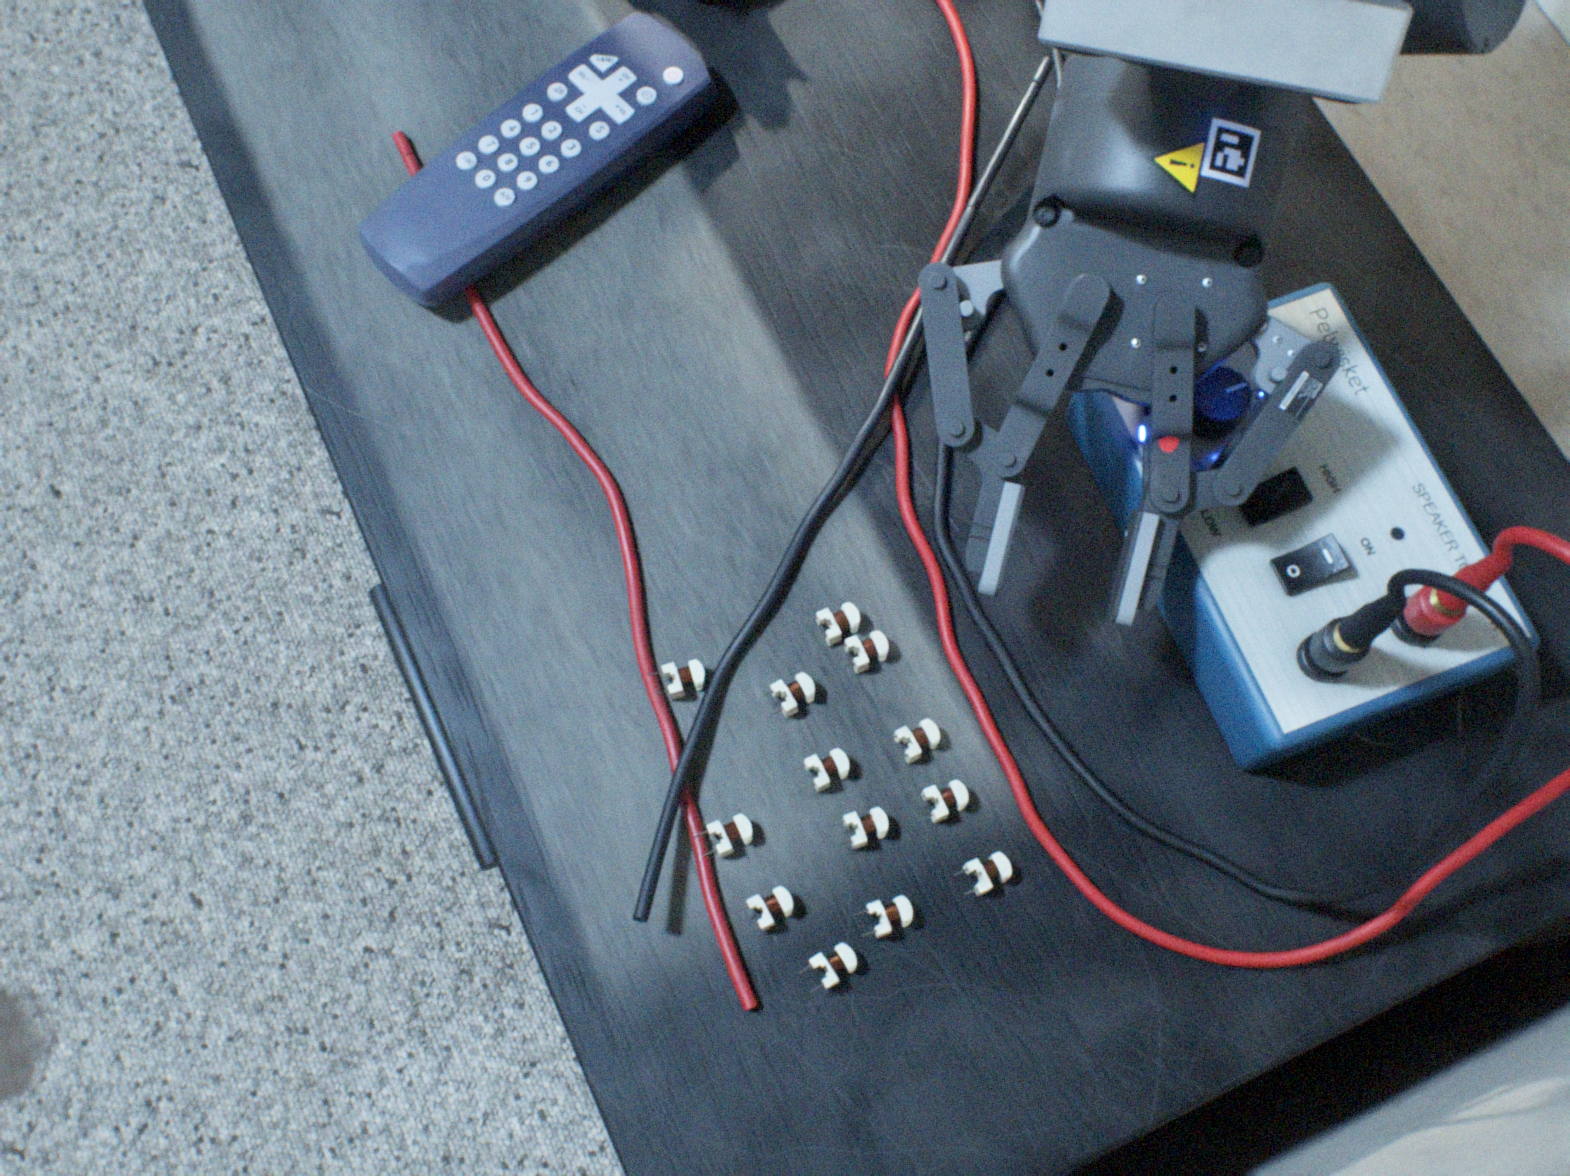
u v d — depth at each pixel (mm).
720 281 570
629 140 565
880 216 580
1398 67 569
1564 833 501
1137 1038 480
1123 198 434
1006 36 607
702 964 488
